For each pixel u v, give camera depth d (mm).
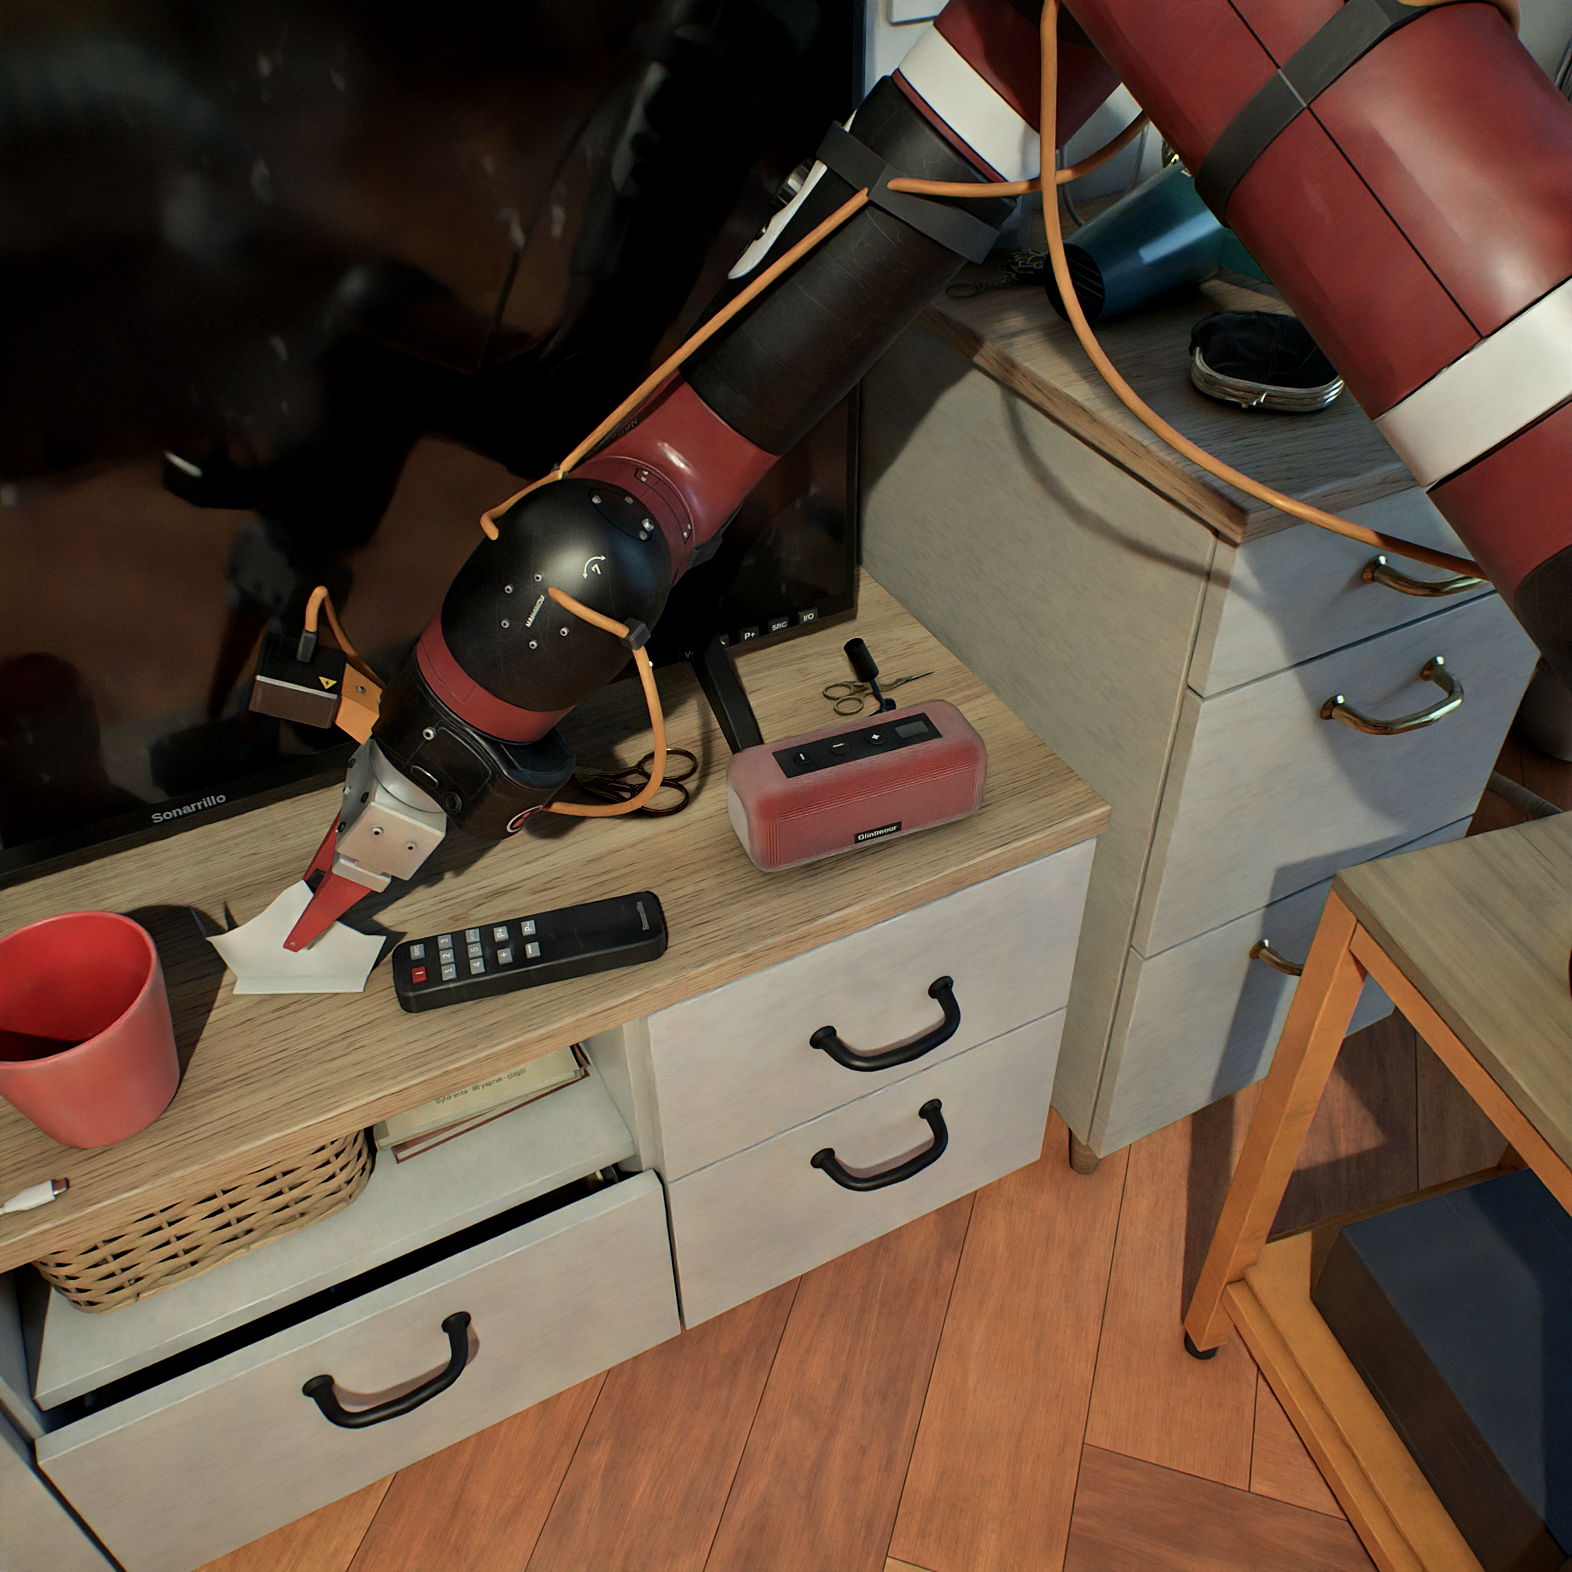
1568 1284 1006
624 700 1087
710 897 929
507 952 866
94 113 655
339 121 705
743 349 755
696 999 900
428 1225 962
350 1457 1026
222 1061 835
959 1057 1094
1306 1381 1077
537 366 830
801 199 730
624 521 694
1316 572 904
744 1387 1217
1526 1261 1020
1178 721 965
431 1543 1126
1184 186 999
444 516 859
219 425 765
